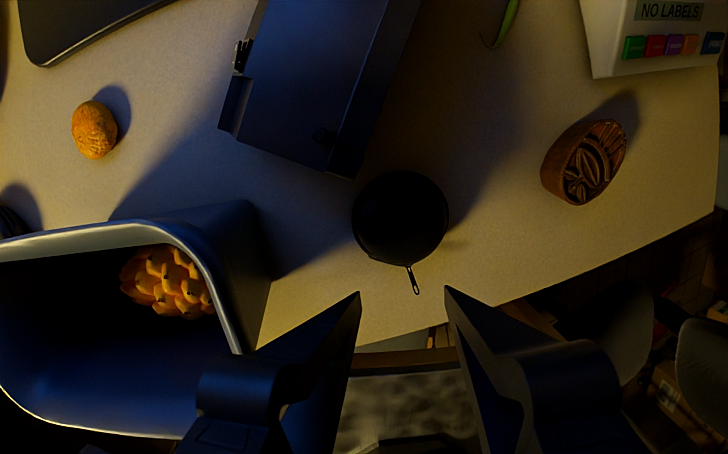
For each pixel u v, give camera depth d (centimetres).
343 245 25.5
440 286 27.4
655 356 146.7
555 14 21.3
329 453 7.8
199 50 20.3
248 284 18.9
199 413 5.4
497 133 23.9
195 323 20.7
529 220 26.3
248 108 15.6
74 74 19.4
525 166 24.9
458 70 22.3
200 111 21.6
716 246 100.4
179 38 19.8
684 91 24.0
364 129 15.4
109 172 22.0
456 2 20.8
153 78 20.4
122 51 19.5
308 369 7.1
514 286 28.2
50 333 16.0
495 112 23.4
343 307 10.8
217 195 23.5
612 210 27.0
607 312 64.5
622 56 19.1
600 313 64.9
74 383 14.6
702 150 26.2
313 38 14.5
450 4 20.8
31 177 21.2
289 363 6.3
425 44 21.6
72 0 16.6
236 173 23.1
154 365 16.7
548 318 124.0
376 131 23.1
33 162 20.9
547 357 5.1
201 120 21.8
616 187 26.3
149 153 22.0
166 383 15.4
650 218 27.8
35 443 133.2
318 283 26.3
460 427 35.7
